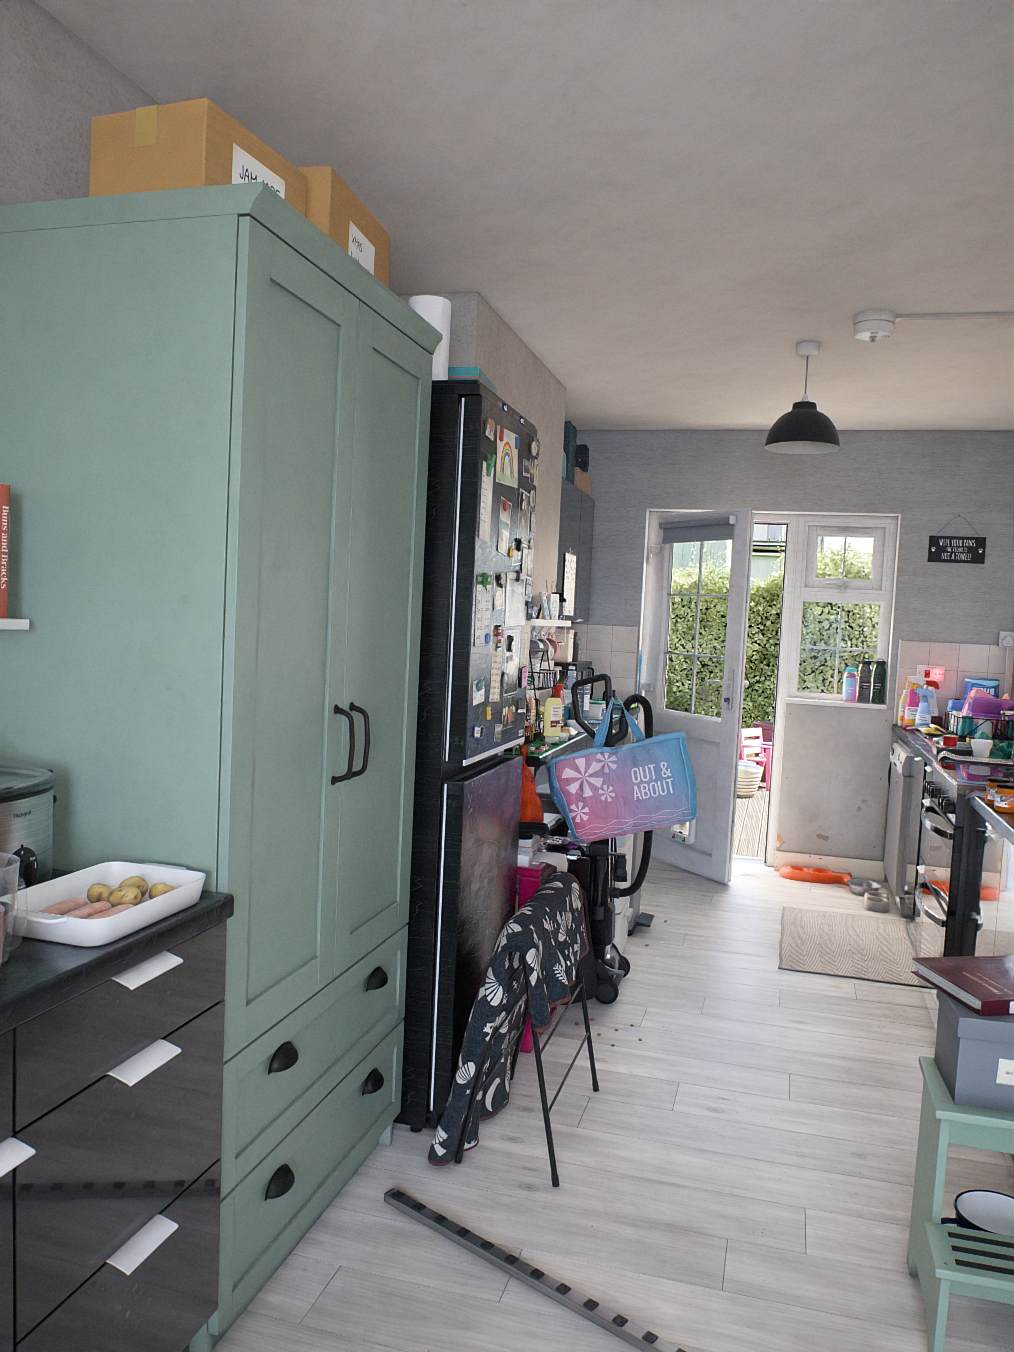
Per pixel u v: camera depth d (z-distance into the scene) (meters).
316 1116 2.122
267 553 1.792
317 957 2.081
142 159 1.784
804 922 4.823
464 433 2.540
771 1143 2.728
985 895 2.995
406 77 2.143
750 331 3.875
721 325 3.818
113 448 1.732
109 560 1.745
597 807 3.565
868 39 1.913
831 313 3.601
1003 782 2.996
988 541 5.480
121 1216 1.467
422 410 2.456
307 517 1.930
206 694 1.706
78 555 1.762
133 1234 1.498
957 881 3.340
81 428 1.747
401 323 2.280
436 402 2.556
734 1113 2.891
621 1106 2.904
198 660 1.707
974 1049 1.962
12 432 1.787
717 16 1.868
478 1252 2.179
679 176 2.560
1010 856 2.713
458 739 2.585
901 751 5.145
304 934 2.032
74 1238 1.365
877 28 1.875
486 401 2.560
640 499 5.981
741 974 4.071
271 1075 1.931
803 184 2.566
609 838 3.749
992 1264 1.837
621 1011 3.623
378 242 2.403
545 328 3.977
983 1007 1.967
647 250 3.086
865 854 5.727
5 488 1.696
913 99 2.121
